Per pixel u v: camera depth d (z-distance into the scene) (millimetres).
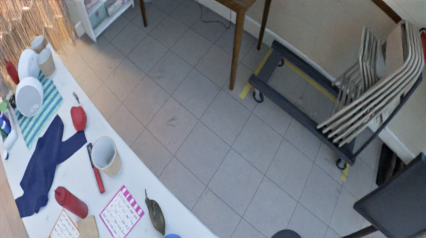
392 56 959
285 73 1996
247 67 2001
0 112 726
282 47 1905
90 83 1872
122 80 1894
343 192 1522
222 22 2249
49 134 832
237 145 1677
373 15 1236
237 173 1584
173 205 755
